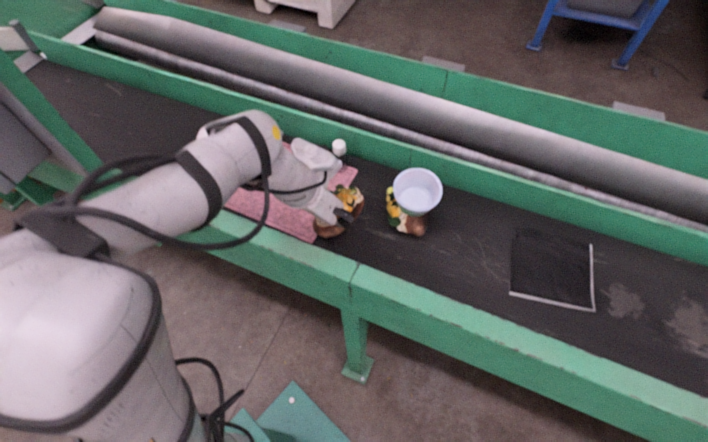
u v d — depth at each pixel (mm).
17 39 1189
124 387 215
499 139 1057
